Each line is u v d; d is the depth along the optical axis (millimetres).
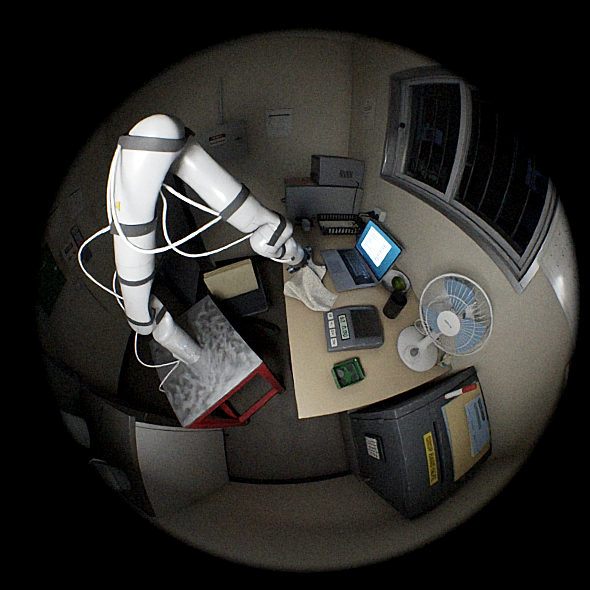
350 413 776
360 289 787
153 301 324
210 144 821
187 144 129
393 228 879
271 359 1298
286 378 1203
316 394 494
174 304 1630
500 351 276
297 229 1156
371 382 514
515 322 222
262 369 577
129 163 62
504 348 260
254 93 566
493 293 319
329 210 1235
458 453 199
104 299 841
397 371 532
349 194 1133
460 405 306
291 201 1136
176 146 93
